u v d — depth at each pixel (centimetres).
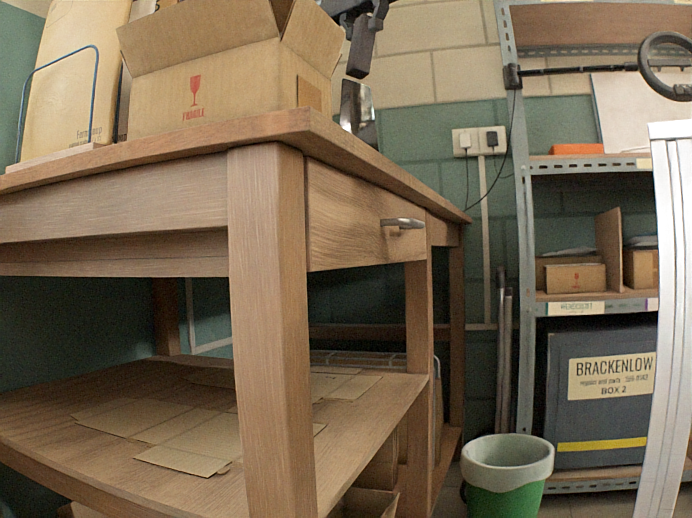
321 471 48.0
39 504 71.8
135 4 49.1
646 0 99.9
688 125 31.6
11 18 70.6
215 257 42.2
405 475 115.0
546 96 149.0
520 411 111.4
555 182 146.4
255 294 35.2
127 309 105.3
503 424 116.3
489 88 155.3
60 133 46.1
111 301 100.5
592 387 107.7
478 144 152.3
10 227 47.6
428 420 89.2
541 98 149.5
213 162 37.5
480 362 155.5
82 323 91.5
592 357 108.0
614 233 112.2
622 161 104.0
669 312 32.9
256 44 36.4
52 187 44.7
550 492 107.5
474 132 152.7
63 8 48.0
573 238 146.1
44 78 47.8
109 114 44.1
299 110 32.9
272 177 34.8
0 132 71.9
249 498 35.4
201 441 55.6
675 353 32.9
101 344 96.3
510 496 89.0
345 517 87.1
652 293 101.2
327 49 42.9
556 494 115.3
